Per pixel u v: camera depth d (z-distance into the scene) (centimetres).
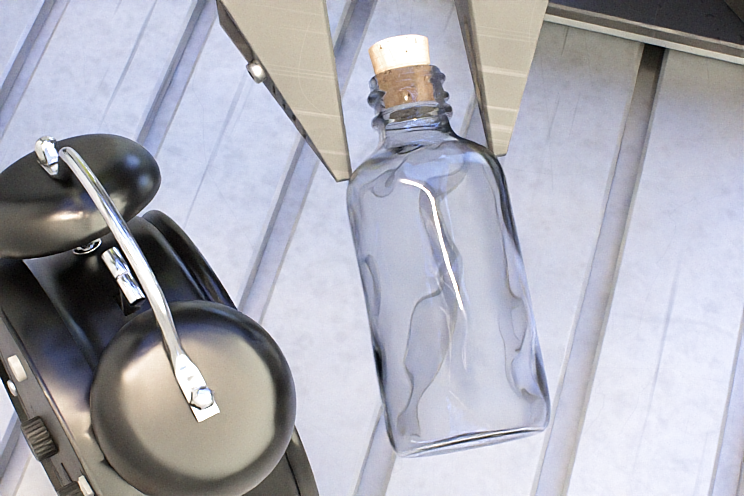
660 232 71.7
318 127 52.1
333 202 71.8
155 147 74.6
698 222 72.0
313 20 51.9
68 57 75.4
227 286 69.4
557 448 67.5
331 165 52.3
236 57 75.8
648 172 73.3
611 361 68.3
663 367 68.2
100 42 76.0
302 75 52.0
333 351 68.0
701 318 69.5
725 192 72.9
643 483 65.4
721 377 68.1
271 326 68.5
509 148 73.7
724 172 73.5
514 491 65.0
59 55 75.5
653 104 75.5
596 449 66.1
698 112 75.2
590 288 71.6
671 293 70.1
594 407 67.1
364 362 67.8
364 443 65.9
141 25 76.6
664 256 71.1
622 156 75.3
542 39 77.1
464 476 65.3
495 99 52.4
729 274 70.7
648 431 66.6
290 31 51.9
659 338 68.9
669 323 69.3
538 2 52.3
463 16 53.4
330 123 52.1
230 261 70.1
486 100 52.4
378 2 77.8
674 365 68.3
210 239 70.6
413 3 77.9
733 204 72.6
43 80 74.7
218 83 75.0
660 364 68.3
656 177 73.2
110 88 74.6
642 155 74.0
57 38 76.0
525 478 65.3
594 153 73.8
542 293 69.8
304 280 69.7
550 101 75.2
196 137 73.4
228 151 73.0
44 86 74.5
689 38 74.0
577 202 72.3
